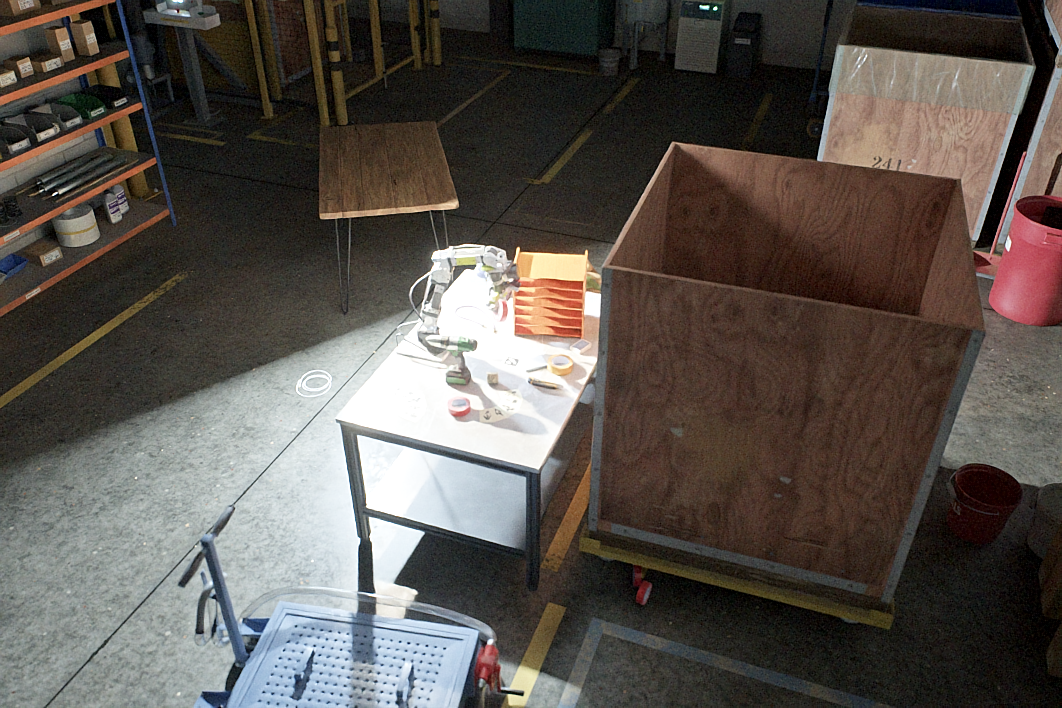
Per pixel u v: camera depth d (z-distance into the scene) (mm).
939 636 3599
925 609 3712
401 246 6346
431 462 4090
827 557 3368
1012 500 4002
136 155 6266
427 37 9867
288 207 6855
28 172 5887
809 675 3441
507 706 3315
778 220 3967
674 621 3647
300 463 4422
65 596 3720
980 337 2696
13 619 3620
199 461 4426
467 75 9650
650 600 3736
